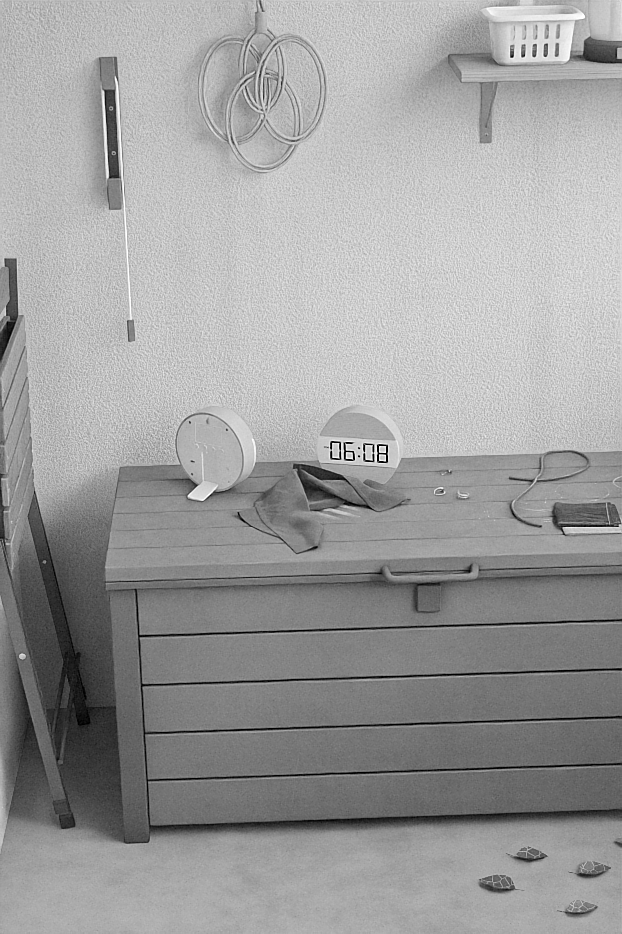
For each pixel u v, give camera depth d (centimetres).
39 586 364.8
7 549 313.7
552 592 313.6
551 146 336.9
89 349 347.6
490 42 329.8
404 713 321.0
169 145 334.3
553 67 314.3
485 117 334.2
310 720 320.8
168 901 311.3
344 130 334.5
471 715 321.6
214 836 329.5
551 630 316.2
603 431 357.3
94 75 329.4
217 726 320.6
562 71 312.2
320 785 325.5
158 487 339.4
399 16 327.6
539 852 321.4
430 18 327.9
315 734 321.8
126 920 306.5
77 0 324.6
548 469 344.1
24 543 361.3
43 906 310.7
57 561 363.0
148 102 331.4
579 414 355.8
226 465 333.4
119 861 322.7
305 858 322.5
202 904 310.3
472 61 321.8
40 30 326.2
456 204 340.1
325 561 308.1
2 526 313.1
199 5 325.6
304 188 338.0
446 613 314.4
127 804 324.8
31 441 344.5
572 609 314.9
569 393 354.2
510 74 312.0
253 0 325.7
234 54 328.9
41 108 331.1
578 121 335.4
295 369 350.5
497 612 314.6
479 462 348.1
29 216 338.1
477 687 319.7
